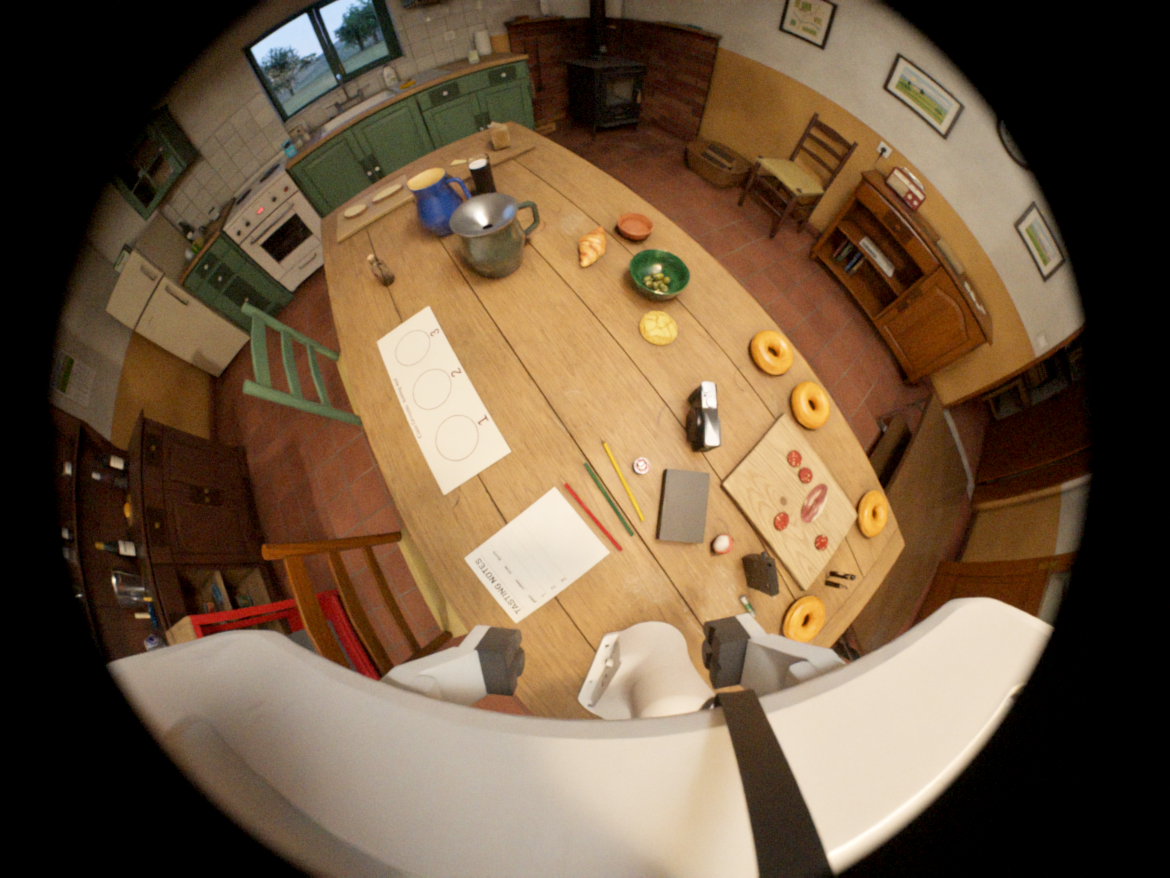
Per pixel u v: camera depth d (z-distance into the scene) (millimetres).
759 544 490
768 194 1767
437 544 514
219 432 1438
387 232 743
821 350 1407
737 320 611
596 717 414
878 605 661
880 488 494
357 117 953
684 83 1475
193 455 897
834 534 464
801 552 462
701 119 1697
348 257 728
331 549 544
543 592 487
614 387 579
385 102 974
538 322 622
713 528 504
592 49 1280
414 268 688
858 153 889
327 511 1276
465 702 63
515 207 526
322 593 983
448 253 696
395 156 1362
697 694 247
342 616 1013
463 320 633
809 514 478
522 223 709
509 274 655
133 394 602
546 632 468
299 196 1137
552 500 528
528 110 1534
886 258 1163
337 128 934
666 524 485
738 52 914
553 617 475
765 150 1488
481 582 494
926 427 822
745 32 712
